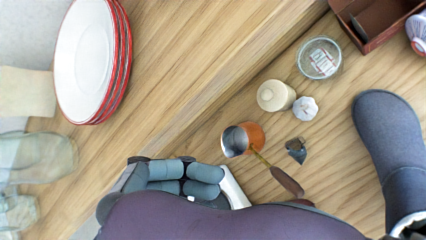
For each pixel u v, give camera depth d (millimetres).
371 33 438
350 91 467
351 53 463
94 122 184
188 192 171
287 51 538
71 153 250
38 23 236
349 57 466
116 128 199
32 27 236
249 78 576
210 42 143
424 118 394
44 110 263
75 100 204
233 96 621
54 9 234
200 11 147
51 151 284
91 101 189
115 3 166
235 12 133
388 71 427
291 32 488
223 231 74
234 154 544
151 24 173
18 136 362
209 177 158
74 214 252
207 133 670
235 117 618
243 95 604
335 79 482
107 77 171
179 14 157
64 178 263
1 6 197
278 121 553
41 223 321
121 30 160
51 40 262
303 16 459
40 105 256
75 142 244
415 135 347
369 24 439
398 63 416
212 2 142
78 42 208
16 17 216
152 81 173
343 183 476
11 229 449
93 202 231
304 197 521
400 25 378
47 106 265
